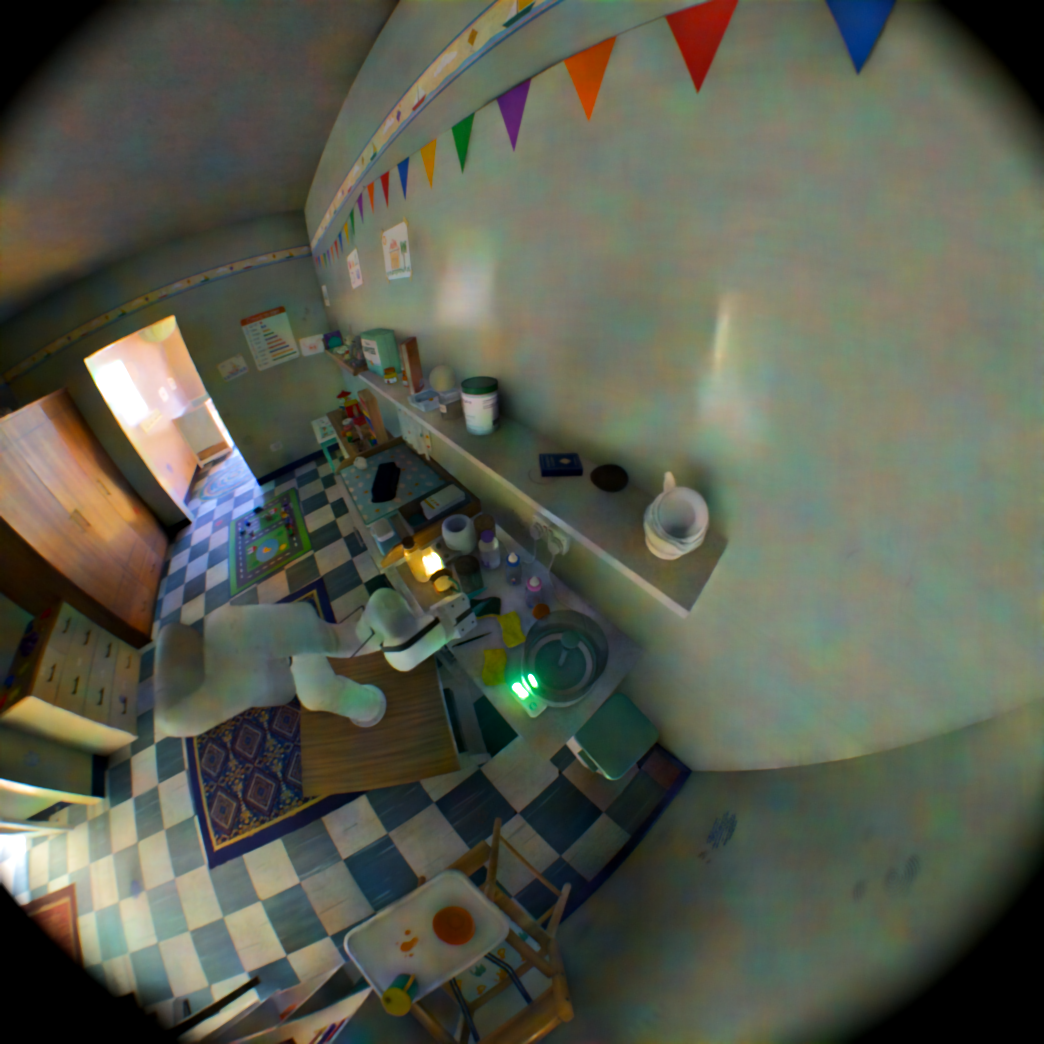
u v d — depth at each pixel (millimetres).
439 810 913
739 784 601
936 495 165
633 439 544
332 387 3008
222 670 209
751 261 249
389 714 632
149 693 938
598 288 438
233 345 1994
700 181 229
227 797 689
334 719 597
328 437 2645
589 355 528
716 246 270
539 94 261
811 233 176
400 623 447
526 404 746
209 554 2012
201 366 1840
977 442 108
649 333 416
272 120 507
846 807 219
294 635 319
